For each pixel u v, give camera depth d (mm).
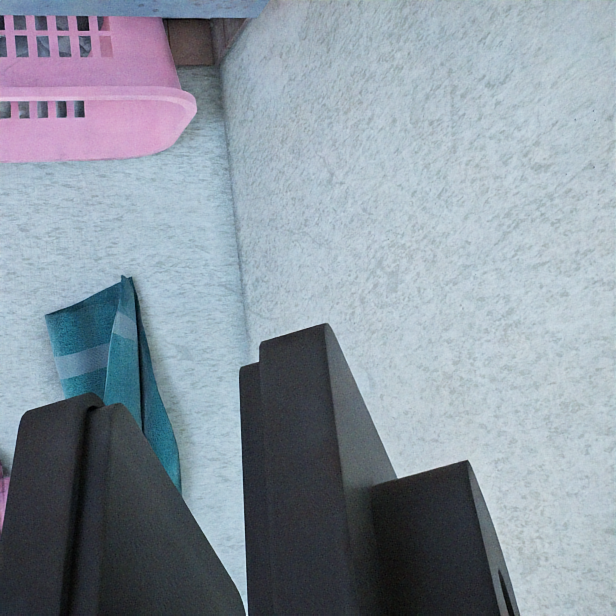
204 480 2256
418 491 84
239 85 2327
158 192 2364
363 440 90
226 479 2269
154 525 92
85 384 2171
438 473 86
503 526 1391
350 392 91
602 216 1176
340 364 90
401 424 1655
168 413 2266
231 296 2358
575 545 1246
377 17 1680
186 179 2388
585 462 1222
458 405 1488
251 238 2290
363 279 1766
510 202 1346
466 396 1467
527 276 1317
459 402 1485
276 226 2143
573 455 1243
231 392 2312
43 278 2258
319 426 80
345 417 85
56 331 2178
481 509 86
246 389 87
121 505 86
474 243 1432
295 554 73
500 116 1360
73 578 79
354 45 1764
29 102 2256
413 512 83
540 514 1310
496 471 1402
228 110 2406
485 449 1425
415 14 1562
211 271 2358
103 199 2328
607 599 1193
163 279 2325
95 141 2286
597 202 1183
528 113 1302
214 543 2233
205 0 1569
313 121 1941
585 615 1233
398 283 1647
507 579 90
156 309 2307
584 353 1216
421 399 1590
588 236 1201
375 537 82
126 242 2321
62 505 83
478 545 79
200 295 2339
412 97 1581
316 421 81
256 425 84
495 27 1364
